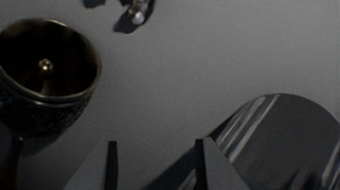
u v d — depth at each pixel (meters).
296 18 0.340
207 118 0.382
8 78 0.348
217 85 0.372
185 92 0.381
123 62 0.390
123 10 0.377
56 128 0.373
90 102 0.410
